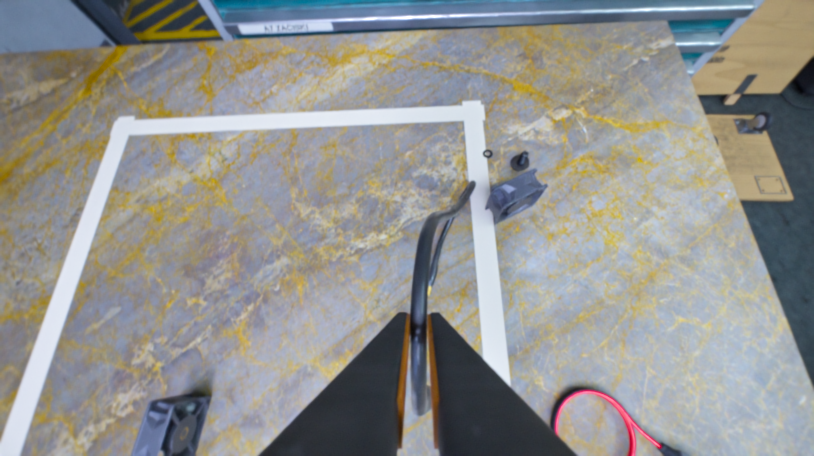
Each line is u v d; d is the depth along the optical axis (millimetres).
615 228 413
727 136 1410
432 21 591
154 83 530
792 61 1328
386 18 587
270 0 586
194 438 346
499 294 390
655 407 342
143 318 396
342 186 449
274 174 460
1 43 1116
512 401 74
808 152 1394
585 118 474
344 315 388
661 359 358
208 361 376
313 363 371
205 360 376
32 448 351
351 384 81
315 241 423
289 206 442
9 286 417
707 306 376
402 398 78
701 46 637
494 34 539
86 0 1407
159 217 444
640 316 375
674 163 442
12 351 388
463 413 70
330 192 447
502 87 499
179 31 1806
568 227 416
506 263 403
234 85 522
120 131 498
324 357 373
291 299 397
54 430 356
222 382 367
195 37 1784
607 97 485
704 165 440
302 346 378
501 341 371
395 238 420
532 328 375
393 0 586
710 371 352
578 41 526
